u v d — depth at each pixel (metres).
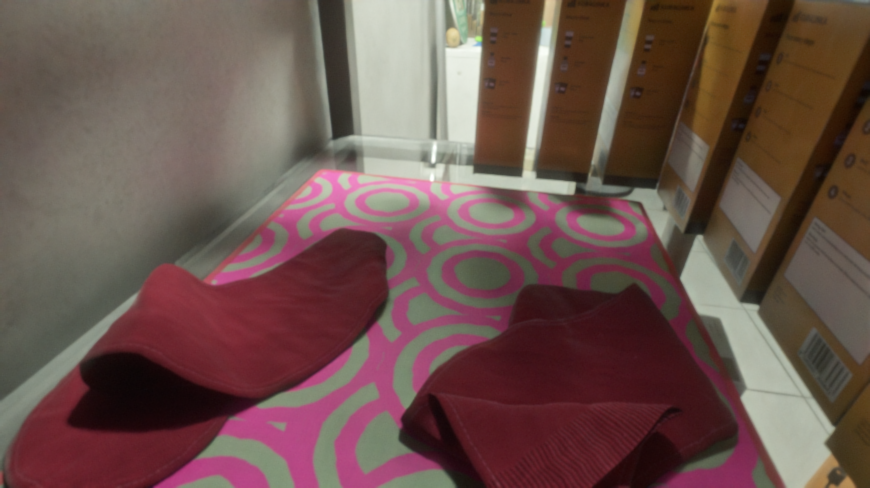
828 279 0.207
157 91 0.276
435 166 1.477
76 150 0.229
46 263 0.220
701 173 0.321
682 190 0.351
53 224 0.221
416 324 0.243
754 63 0.277
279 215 0.346
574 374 0.208
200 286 0.252
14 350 0.209
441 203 0.374
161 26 0.274
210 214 0.339
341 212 0.354
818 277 0.214
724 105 0.298
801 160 0.227
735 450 0.183
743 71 0.280
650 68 0.363
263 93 0.393
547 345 0.217
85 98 0.231
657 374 0.204
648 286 0.280
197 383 0.184
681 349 0.212
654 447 0.180
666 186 0.385
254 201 0.374
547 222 0.350
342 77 0.494
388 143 0.526
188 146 0.308
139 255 0.276
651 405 0.179
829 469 0.634
